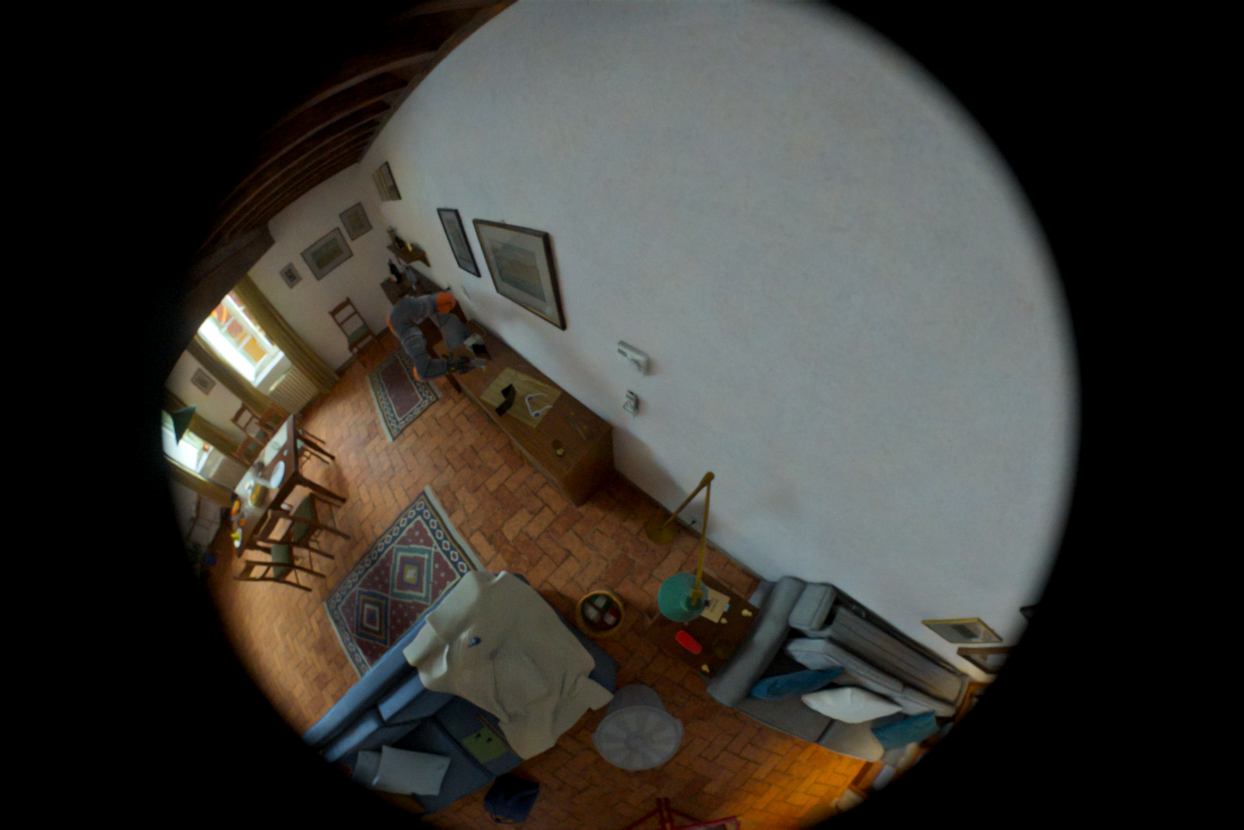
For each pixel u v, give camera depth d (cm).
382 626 129.5
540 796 65.0
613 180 46.8
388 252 262.4
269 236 105.5
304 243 154.7
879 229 23.1
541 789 69.6
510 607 107.0
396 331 118.8
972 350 20.2
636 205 48.7
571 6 14.7
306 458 202.0
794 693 68.6
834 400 48.0
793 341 47.3
